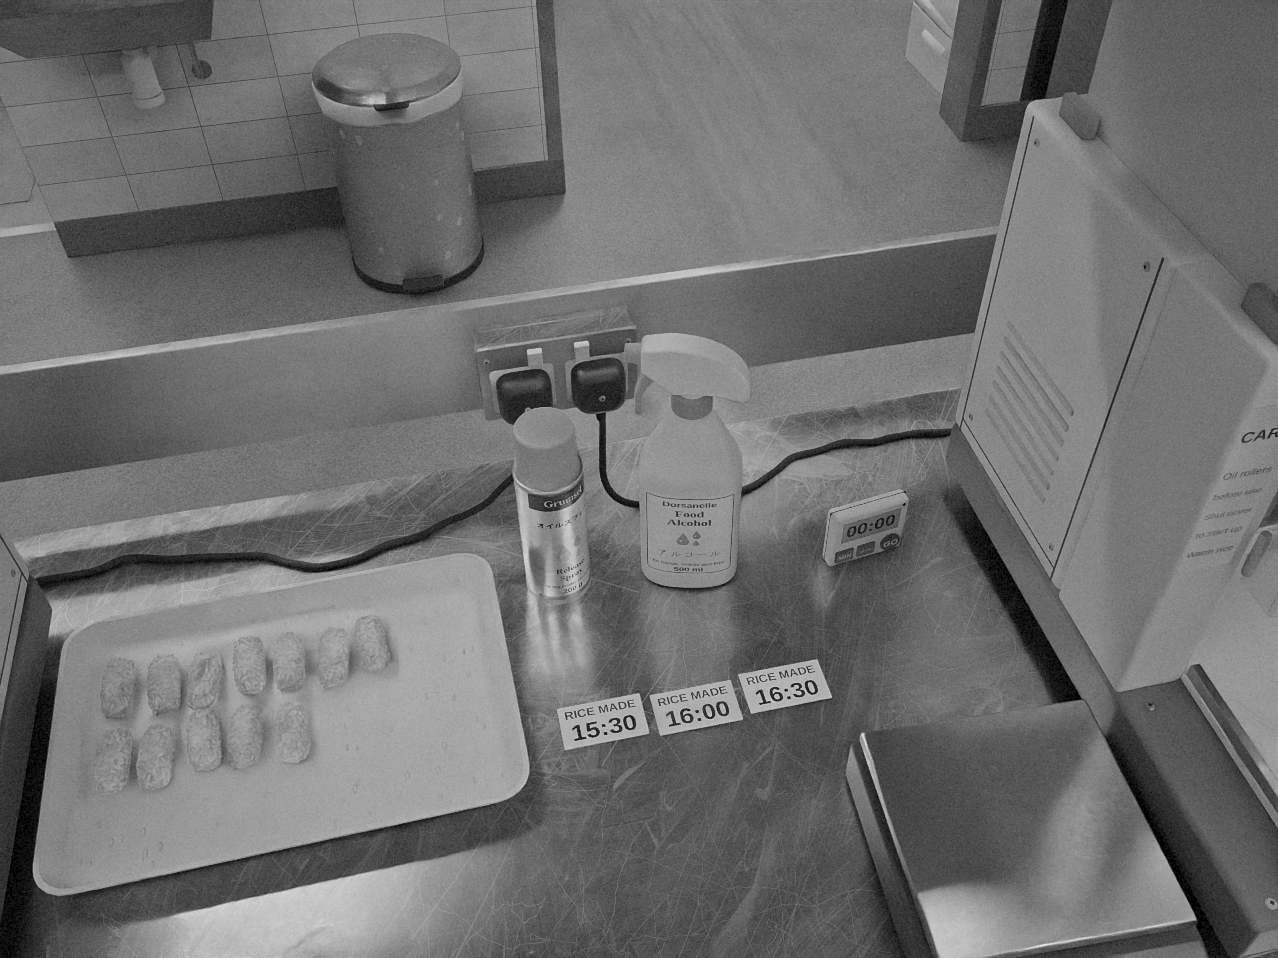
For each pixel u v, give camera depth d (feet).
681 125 11.074
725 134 10.946
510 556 3.665
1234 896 2.632
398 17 8.950
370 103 8.156
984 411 3.478
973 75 10.350
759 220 9.944
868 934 2.815
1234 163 2.729
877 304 3.800
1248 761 2.799
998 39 10.164
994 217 9.924
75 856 2.974
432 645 3.424
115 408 3.451
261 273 9.515
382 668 3.370
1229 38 7.963
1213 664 3.018
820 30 12.420
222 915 2.871
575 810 3.054
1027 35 10.198
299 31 8.866
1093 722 2.968
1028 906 2.637
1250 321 2.321
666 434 3.193
